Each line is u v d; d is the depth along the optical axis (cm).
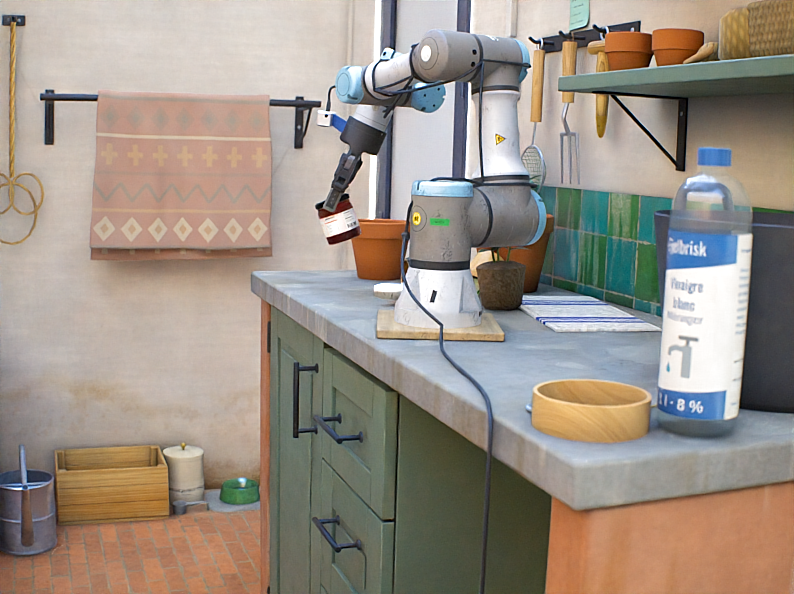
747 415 103.2
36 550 271.5
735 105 149.0
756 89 134.0
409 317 144.8
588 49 180.4
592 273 188.5
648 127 171.4
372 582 147.8
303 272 213.5
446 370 122.0
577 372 122.8
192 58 313.6
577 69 193.6
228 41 316.8
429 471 144.6
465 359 128.8
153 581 259.2
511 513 150.3
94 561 269.6
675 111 163.7
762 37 116.7
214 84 317.2
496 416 101.6
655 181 169.9
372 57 310.1
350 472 157.0
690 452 90.3
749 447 92.6
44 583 253.1
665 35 147.9
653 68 135.3
